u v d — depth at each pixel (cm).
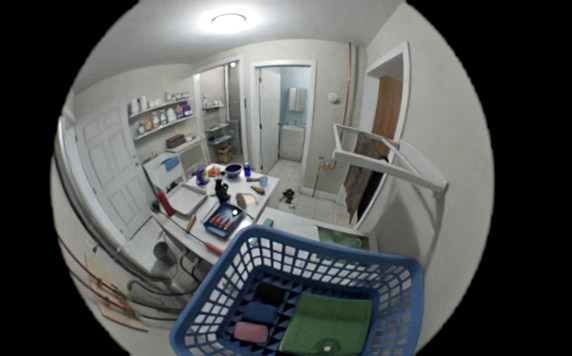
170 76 146.9
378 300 27.9
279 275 47.2
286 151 336.1
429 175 27.5
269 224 67.0
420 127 33.5
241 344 22.5
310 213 204.2
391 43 33.8
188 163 257.3
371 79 105.3
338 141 40.1
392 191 58.6
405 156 46.5
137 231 144.4
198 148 274.5
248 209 78.1
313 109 165.6
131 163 129.1
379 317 25.0
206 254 53.0
